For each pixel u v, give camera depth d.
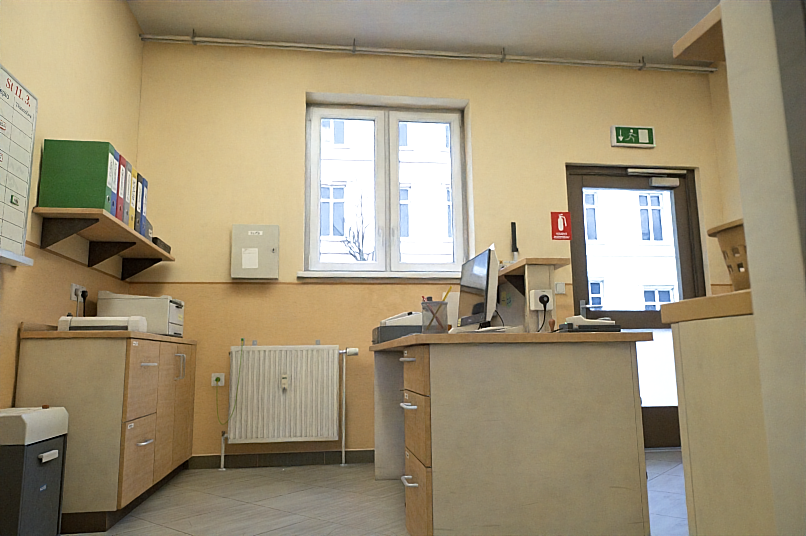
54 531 2.199
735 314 0.665
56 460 2.210
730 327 0.672
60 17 2.790
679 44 0.773
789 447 0.441
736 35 0.501
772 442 0.457
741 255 0.720
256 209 4.003
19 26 2.415
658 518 2.438
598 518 1.730
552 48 4.362
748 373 0.643
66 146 2.619
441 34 4.152
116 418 2.423
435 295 4.078
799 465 0.431
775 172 0.456
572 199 4.443
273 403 3.704
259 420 3.671
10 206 2.316
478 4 3.805
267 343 3.873
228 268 3.915
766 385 0.464
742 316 0.653
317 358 3.785
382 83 4.275
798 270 0.434
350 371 3.917
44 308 2.653
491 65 4.418
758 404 0.628
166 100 4.038
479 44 4.292
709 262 4.405
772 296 0.458
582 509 1.728
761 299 0.470
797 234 0.435
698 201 4.525
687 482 0.751
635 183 4.536
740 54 0.496
